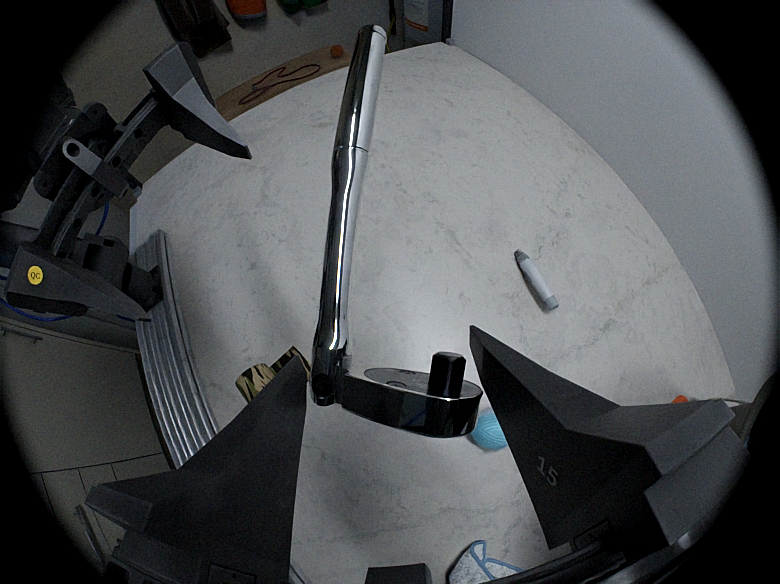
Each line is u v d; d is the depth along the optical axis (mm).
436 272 368
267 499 62
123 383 800
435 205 398
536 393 60
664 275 337
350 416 323
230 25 688
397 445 309
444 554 258
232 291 383
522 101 467
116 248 259
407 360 338
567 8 248
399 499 288
